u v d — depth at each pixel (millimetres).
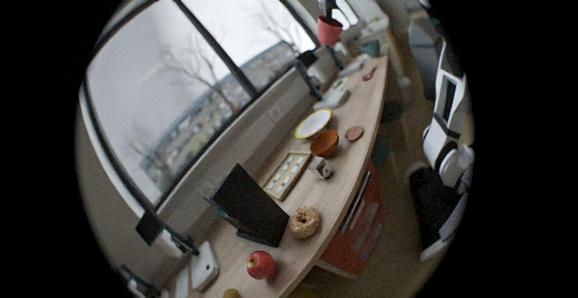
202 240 635
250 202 341
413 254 366
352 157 418
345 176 386
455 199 235
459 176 211
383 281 395
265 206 369
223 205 290
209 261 410
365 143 414
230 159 745
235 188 325
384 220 614
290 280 244
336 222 304
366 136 431
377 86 581
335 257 359
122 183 509
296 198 465
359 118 528
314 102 1064
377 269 489
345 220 332
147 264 411
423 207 413
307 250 290
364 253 477
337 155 478
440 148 236
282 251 331
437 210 319
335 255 358
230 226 586
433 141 278
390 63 980
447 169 205
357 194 365
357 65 909
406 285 251
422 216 392
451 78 143
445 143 216
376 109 480
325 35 438
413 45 716
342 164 430
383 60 724
